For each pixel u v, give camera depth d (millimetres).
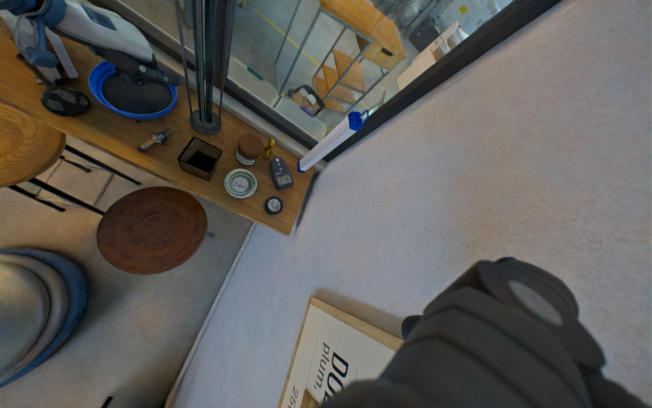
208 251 1300
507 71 252
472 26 4840
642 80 139
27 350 674
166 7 1642
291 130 639
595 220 129
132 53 352
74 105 388
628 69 149
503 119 225
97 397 869
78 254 975
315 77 2379
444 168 264
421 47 5164
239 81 1263
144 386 963
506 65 258
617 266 113
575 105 171
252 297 681
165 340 1060
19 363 673
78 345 887
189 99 440
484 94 267
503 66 261
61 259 880
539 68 216
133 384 945
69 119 394
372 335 215
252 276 819
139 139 453
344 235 390
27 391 767
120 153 426
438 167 274
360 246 332
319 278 388
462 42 326
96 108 425
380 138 466
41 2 240
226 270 1325
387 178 363
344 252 361
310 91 1646
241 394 414
